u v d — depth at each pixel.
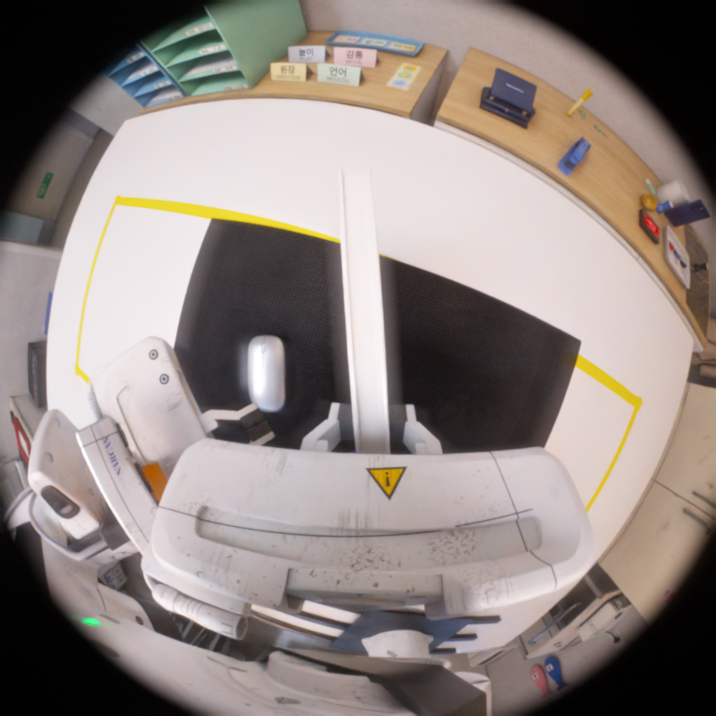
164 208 0.342
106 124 0.558
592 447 0.353
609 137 0.298
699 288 0.317
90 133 0.937
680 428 0.458
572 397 0.346
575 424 0.350
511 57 0.271
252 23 0.188
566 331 0.335
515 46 0.226
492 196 0.318
